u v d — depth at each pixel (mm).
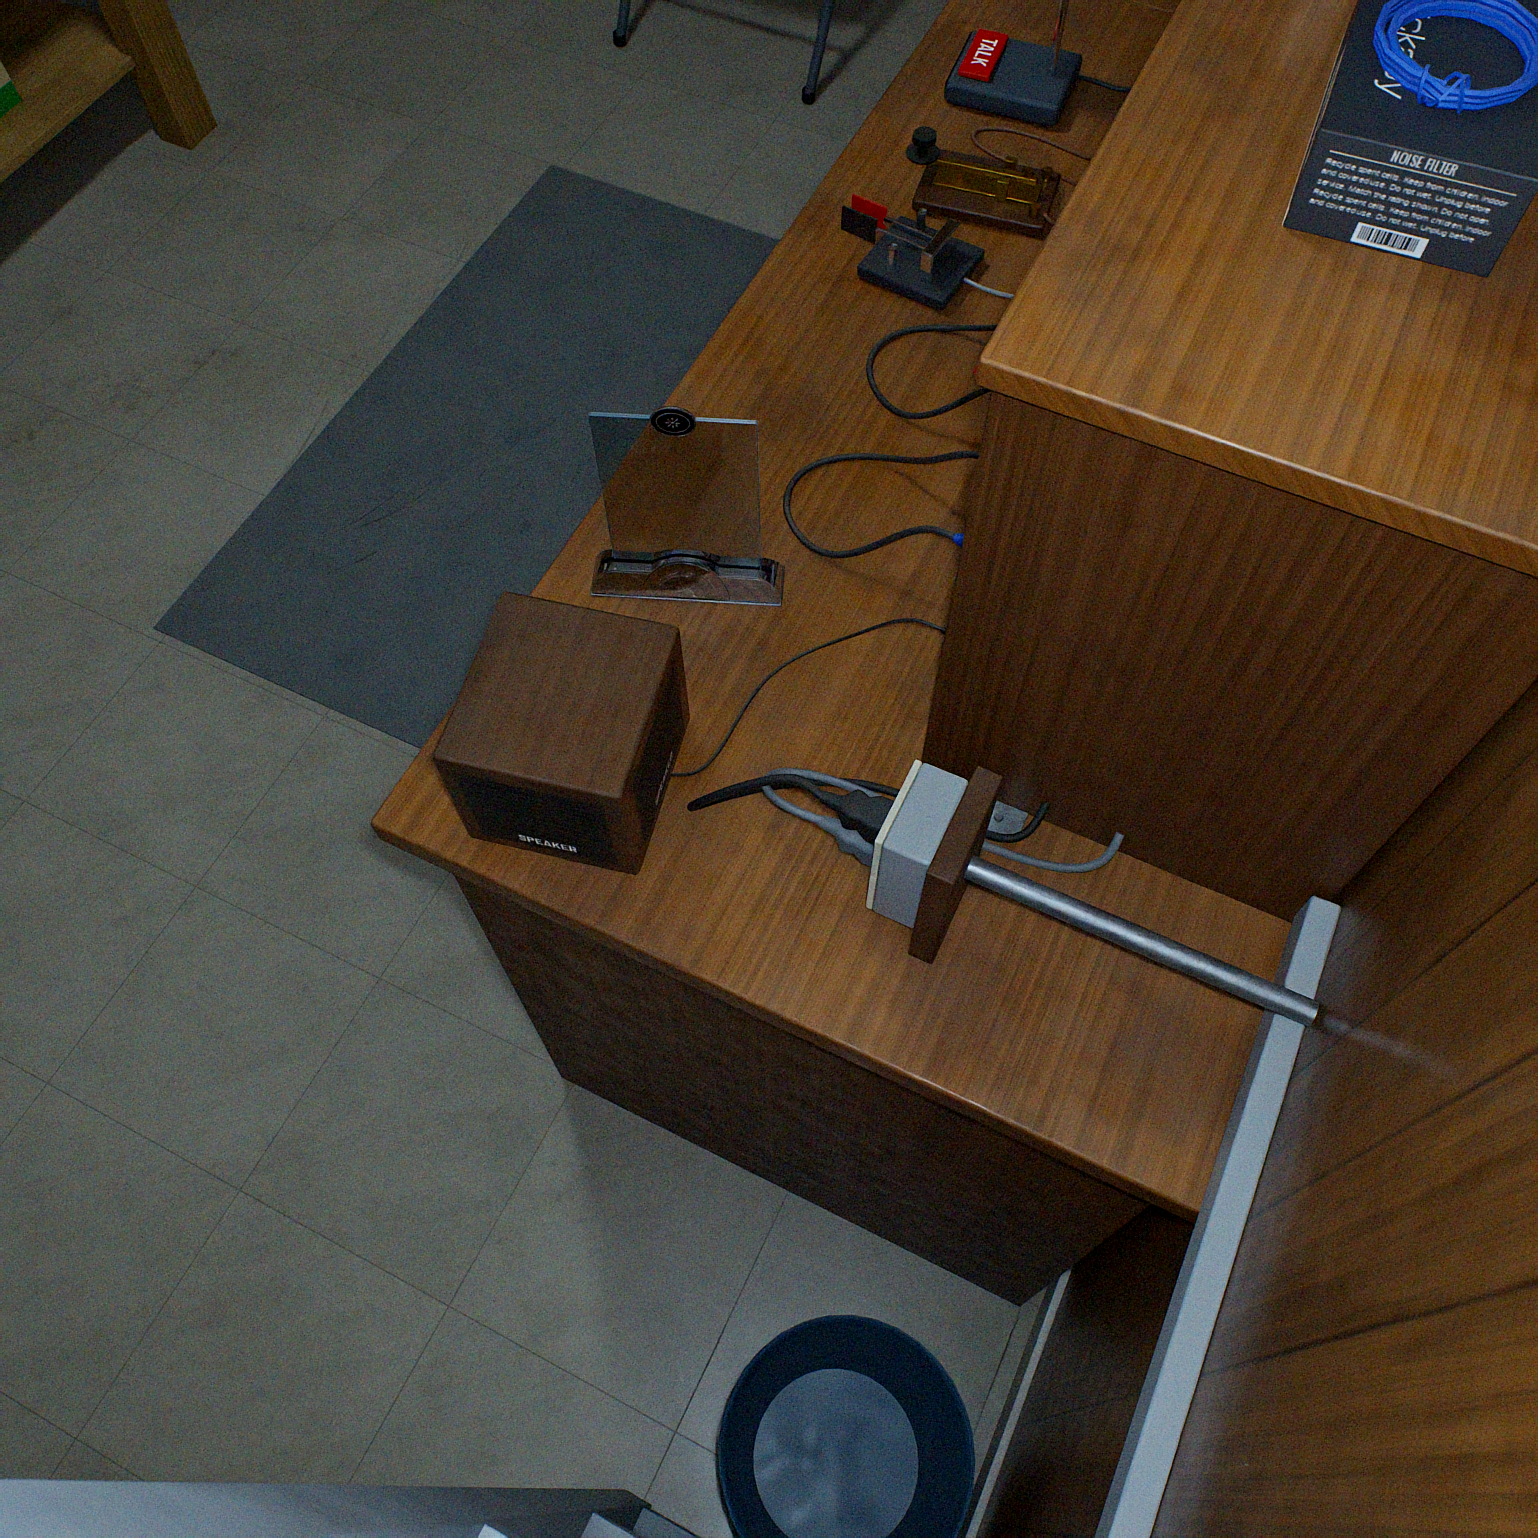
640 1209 1623
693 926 1008
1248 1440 662
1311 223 715
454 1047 1722
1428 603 686
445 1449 1498
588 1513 992
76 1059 1717
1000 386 687
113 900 1824
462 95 2661
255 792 1903
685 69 2697
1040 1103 942
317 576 2084
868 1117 1173
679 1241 1604
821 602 1153
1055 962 993
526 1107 1683
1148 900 1016
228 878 1839
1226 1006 976
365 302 2380
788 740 1086
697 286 2391
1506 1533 396
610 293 2383
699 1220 1616
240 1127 1674
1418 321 689
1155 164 749
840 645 1131
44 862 1852
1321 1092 797
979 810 887
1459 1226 521
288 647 2020
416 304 2377
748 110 2633
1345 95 684
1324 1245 673
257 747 1939
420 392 2270
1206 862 989
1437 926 709
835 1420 1506
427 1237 1608
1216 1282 823
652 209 2490
